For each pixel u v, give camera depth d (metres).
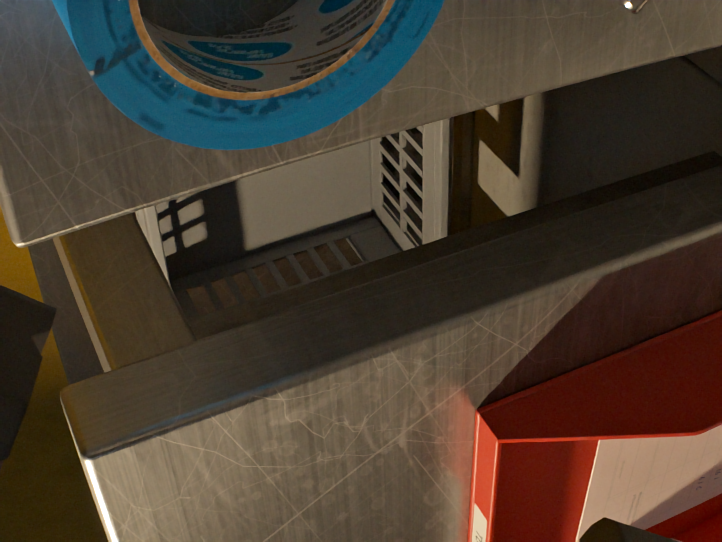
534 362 0.478
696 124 0.975
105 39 0.274
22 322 0.095
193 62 0.308
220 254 1.210
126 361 0.459
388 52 0.318
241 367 0.421
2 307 0.095
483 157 1.407
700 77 0.946
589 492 0.560
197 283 1.198
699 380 0.488
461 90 0.390
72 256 0.510
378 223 1.269
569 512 0.569
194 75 0.299
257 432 0.424
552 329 0.469
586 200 0.670
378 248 1.236
